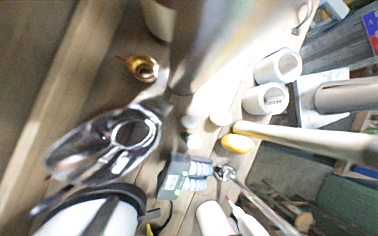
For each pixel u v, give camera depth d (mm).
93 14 118
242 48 60
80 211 131
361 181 2654
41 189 146
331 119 457
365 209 1625
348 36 727
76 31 110
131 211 158
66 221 120
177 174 160
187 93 174
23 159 110
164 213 218
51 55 107
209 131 226
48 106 112
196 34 54
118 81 167
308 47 871
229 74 223
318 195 2080
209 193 245
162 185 156
